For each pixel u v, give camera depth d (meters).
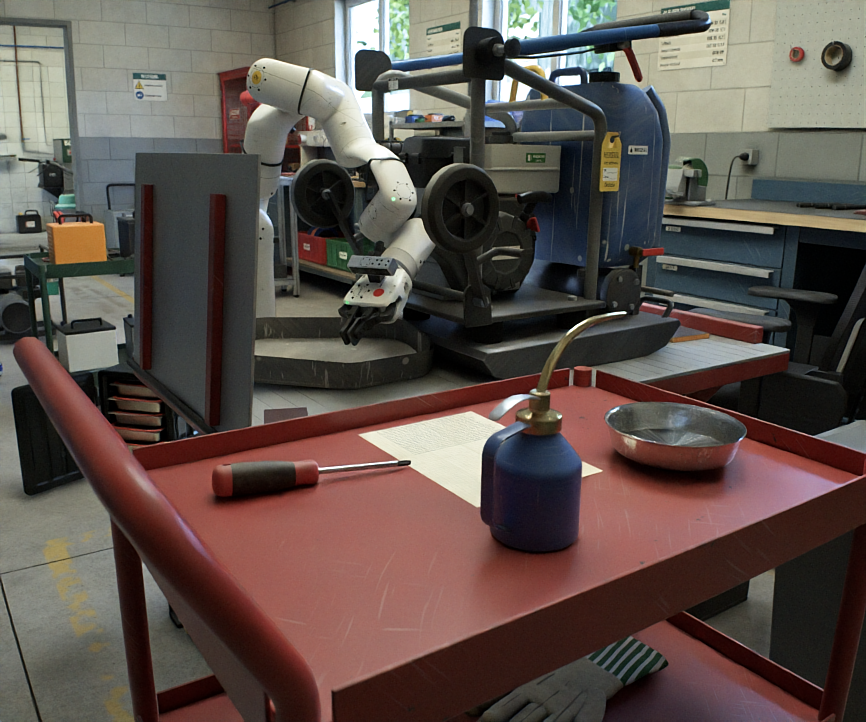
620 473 0.834
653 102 1.718
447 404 1.037
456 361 1.616
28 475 2.500
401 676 0.478
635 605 0.597
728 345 1.878
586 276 1.717
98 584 2.032
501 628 0.519
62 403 0.512
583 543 0.682
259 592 0.600
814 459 0.880
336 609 0.578
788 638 1.597
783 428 0.908
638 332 1.729
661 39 4.011
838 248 3.052
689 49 3.880
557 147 1.716
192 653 1.759
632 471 0.840
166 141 7.452
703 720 0.894
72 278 6.906
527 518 0.656
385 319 1.379
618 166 1.654
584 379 1.144
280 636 0.432
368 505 0.749
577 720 0.861
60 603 1.939
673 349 1.831
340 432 0.945
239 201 1.146
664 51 4.006
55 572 2.084
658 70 4.053
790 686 0.940
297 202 1.722
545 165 1.708
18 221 10.528
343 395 1.446
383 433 0.942
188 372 1.383
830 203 3.178
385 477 0.814
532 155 1.682
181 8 7.265
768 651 1.787
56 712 1.549
